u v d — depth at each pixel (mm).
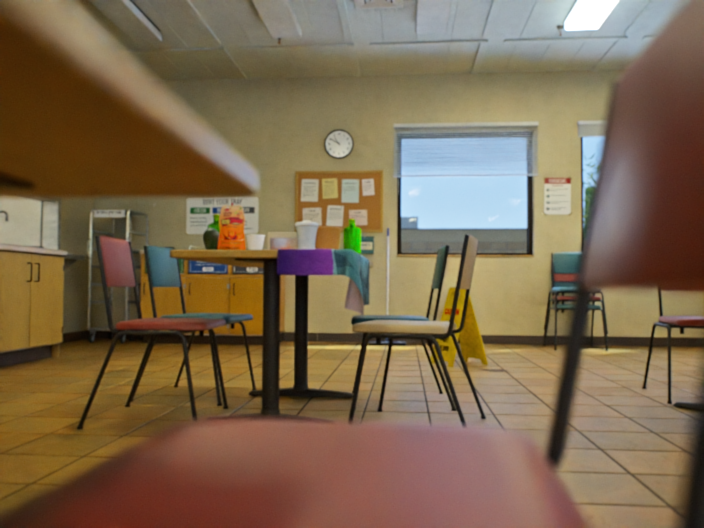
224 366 4727
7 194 826
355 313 6967
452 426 684
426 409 3094
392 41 6076
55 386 3728
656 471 2061
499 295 6835
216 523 394
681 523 326
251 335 6473
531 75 6892
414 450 584
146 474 497
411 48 6251
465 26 5720
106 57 376
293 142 7101
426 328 2539
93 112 434
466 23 5655
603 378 4221
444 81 6974
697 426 327
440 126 6900
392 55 6442
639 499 1785
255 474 508
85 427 2649
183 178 695
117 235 7244
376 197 6981
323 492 465
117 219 7251
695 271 365
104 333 7210
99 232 6819
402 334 2542
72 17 336
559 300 6251
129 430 2599
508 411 3060
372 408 3110
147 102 440
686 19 462
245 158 7143
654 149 482
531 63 6645
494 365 4901
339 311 6984
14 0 284
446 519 406
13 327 4612
